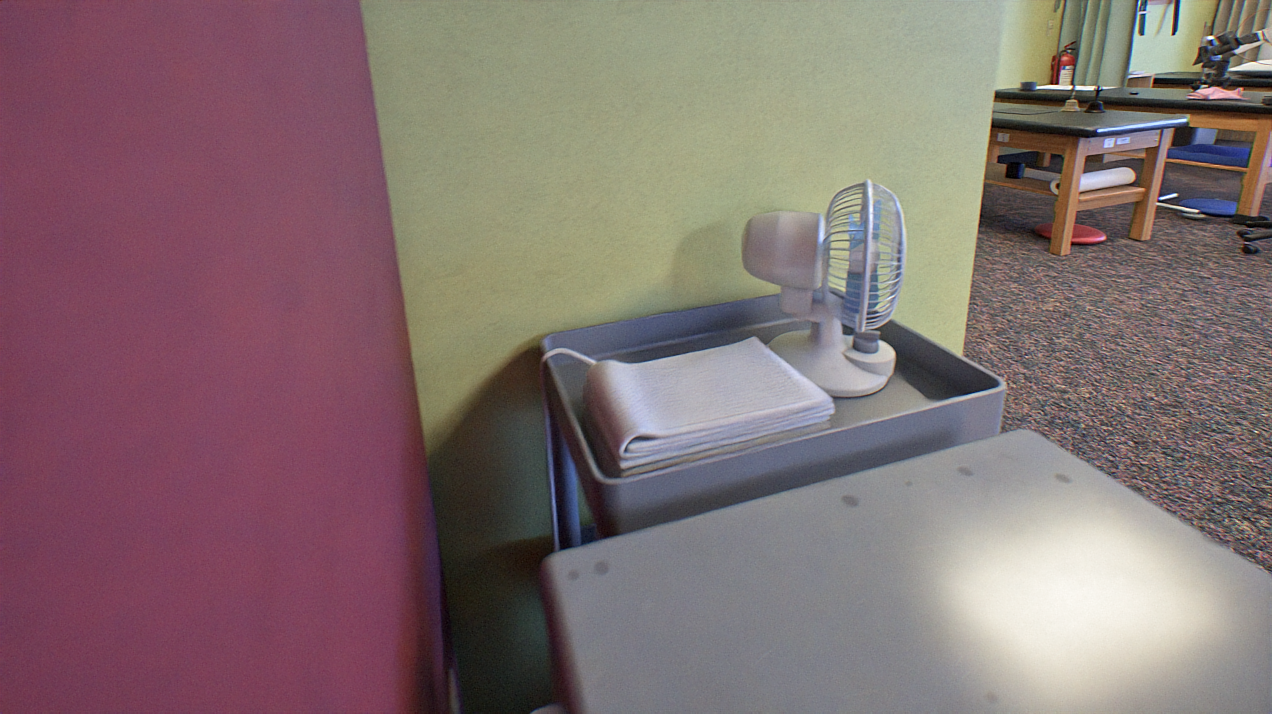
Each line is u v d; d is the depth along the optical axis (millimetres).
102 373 112
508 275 800
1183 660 351
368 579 333
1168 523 446
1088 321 2461
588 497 571
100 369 111
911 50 880
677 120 810
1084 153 3035
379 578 366
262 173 227
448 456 842
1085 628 373
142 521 119
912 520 464
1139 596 391
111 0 131
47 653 90
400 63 702
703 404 606
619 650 378
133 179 131
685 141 820
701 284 882
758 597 408
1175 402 1909
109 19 129
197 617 136
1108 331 2371
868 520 467
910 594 403
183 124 161
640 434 555
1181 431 1774
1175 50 5587
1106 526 447
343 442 311
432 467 840
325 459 270
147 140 140
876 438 593
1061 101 4358
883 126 899
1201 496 1530
